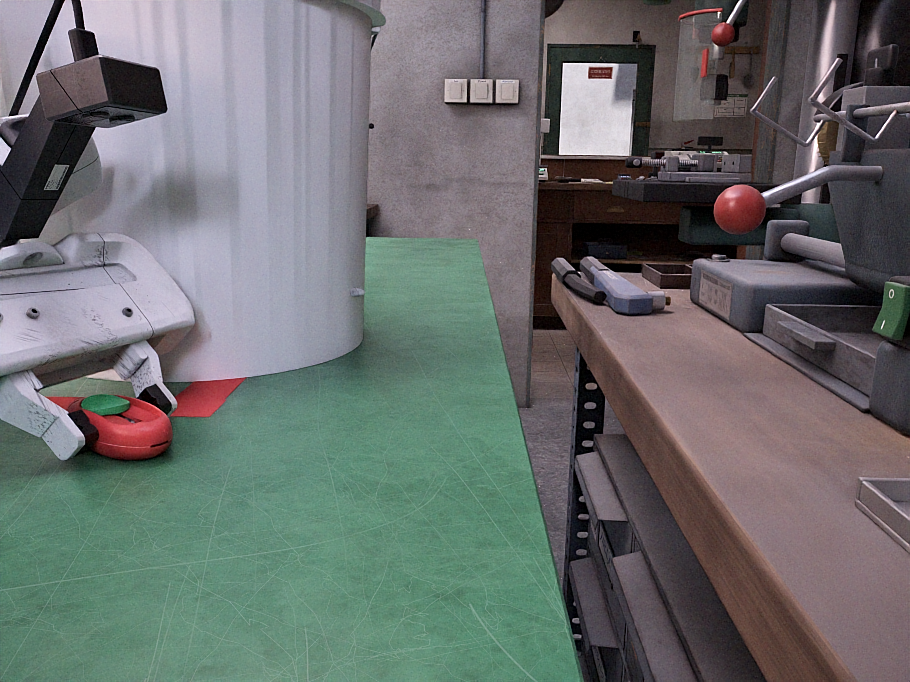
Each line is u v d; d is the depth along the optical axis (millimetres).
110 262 471
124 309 447
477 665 238
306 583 283
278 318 552
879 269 511
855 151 498
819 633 214
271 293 544
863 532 271
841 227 547
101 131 489
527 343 3190
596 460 854
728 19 1060
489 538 319
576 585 854
